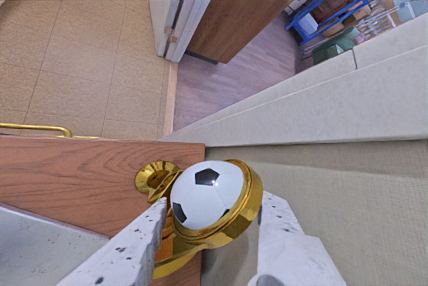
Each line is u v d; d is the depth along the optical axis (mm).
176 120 1033
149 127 934
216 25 884
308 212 105
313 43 2505
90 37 859
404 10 2563
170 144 203
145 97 955
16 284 115
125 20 979
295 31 2238
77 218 145
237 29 911
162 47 957
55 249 128
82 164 154
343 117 84
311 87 102
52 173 142
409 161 69
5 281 113
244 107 182
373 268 75
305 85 117
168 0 675
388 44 79
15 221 120
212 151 246
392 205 72
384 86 71
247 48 1578
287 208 74
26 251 120
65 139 151
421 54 63
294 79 126
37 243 124
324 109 93
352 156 87
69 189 146
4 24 692
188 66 1163
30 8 749
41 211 134
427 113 60
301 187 111
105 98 843
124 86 904
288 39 2080
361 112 77
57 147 147
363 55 88
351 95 82
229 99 1318
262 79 1613
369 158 81
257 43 1686
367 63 86
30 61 714
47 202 137
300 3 2032
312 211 103
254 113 150
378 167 78
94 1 904
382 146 77
